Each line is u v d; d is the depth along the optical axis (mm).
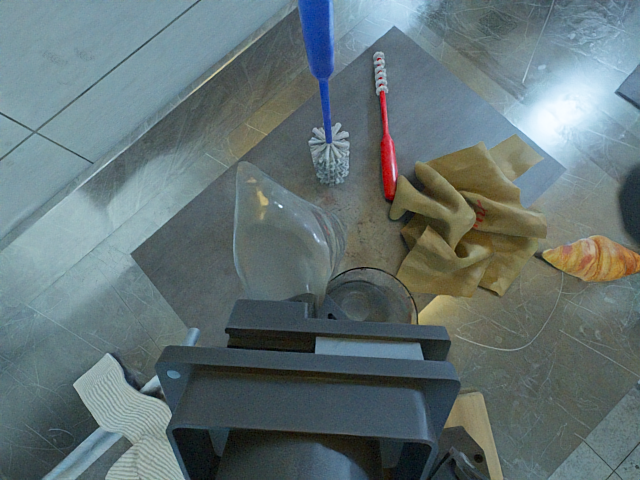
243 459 96
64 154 383
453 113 528
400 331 125
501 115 522
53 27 287
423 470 105
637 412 1131
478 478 294
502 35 550
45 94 322
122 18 320
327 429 96
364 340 124
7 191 368
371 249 495
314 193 518
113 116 391
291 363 111
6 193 369
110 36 324
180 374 113
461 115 527
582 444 1123
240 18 414
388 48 559
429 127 526
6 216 390
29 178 375
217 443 137
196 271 506
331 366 110
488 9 561
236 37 431
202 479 128
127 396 472
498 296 471
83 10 293
